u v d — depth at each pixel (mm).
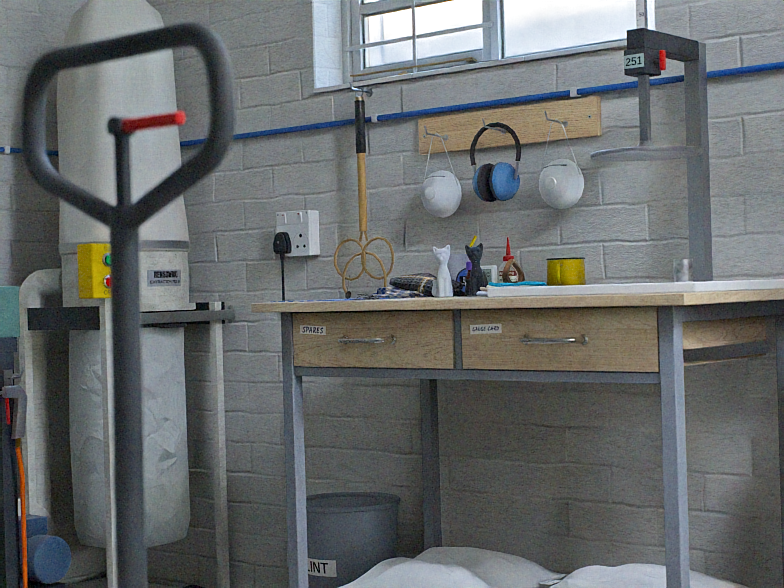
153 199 1472
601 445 3234
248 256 3953
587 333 2595
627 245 3181
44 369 3981
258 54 3913
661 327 2495
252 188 3938
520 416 3376
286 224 3799
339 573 3411
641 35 2775
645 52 2767
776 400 2960
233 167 3985
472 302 2702
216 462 3955
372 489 3678
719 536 3050
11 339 3319
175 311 4098
